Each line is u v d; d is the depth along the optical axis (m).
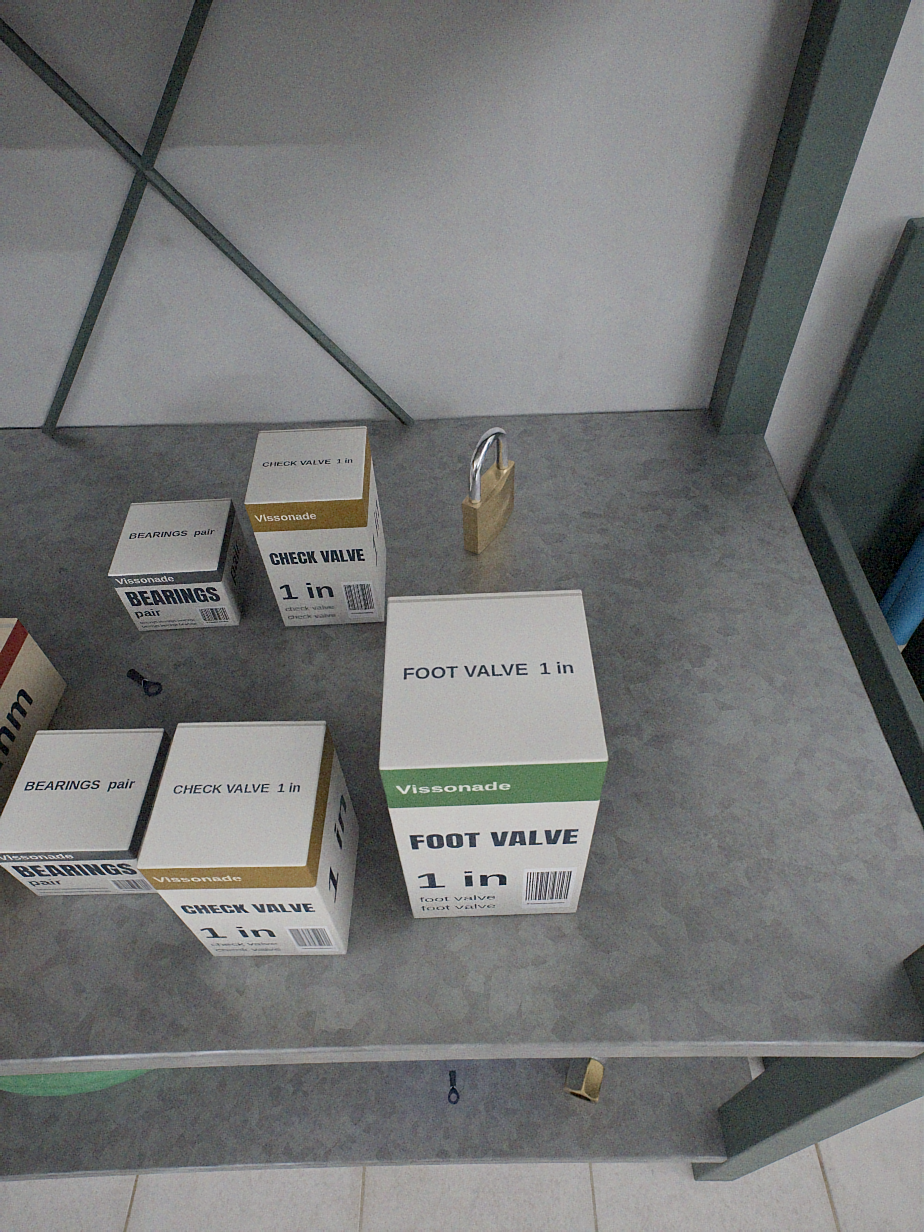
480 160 0.475
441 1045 0.331
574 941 0.356
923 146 0.475
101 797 0.353
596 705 0.270
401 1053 0.336
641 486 0.549
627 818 0.392
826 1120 0.461
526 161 0.476
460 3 0.419
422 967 0.351
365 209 0.495
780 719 0.426
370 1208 0.720
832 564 0.591
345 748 0.422
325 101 0.451
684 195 0.492
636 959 0.350
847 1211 0.712
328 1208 0.721
